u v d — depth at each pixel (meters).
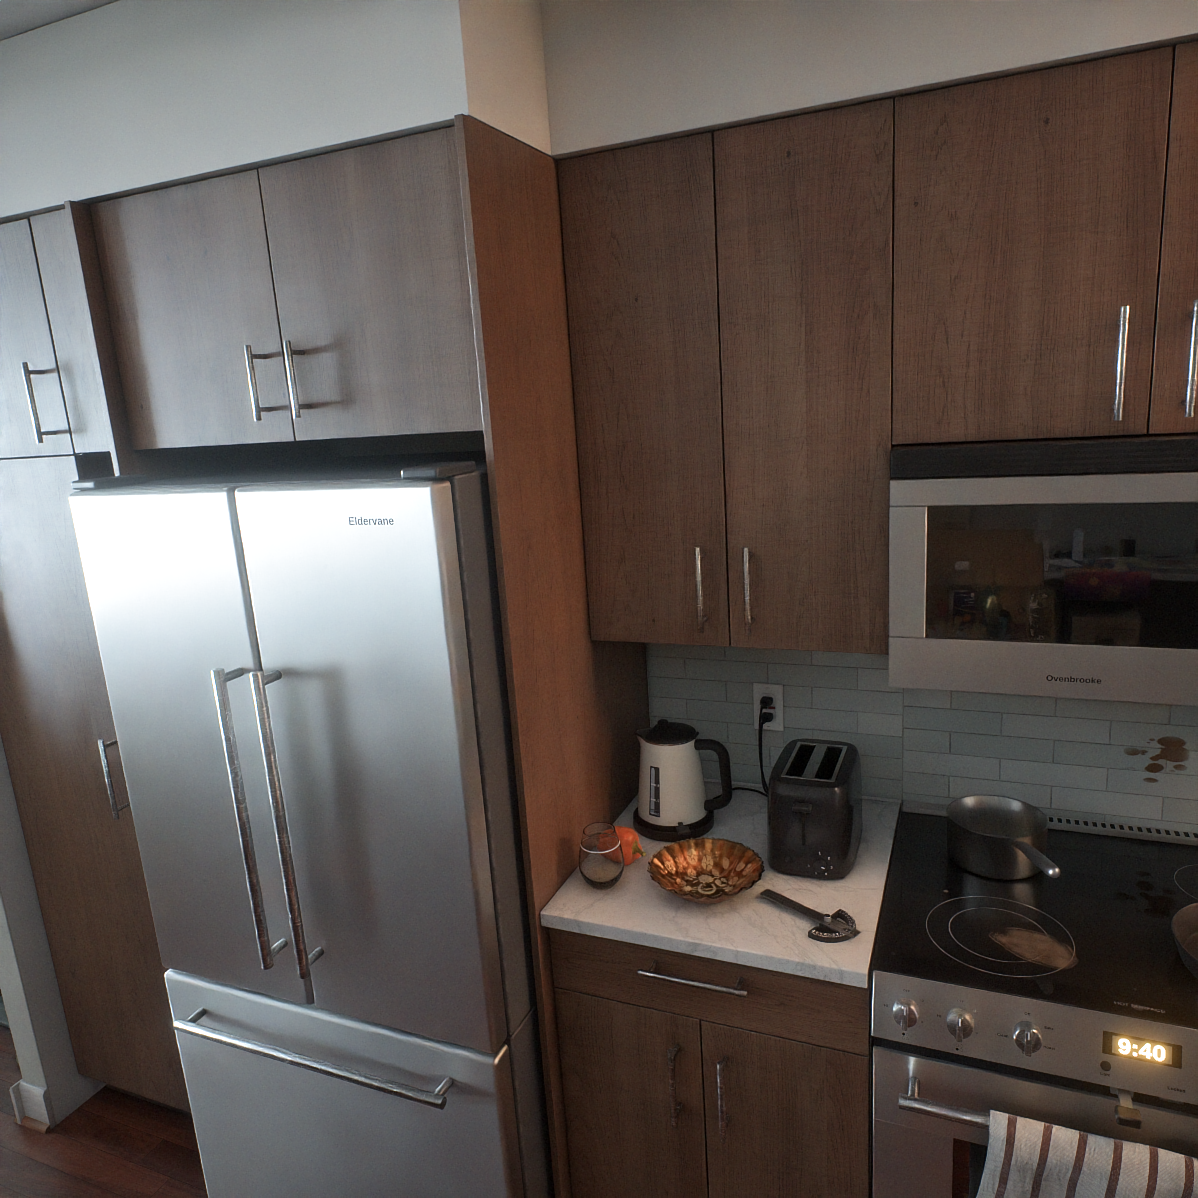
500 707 1.576
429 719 1.475
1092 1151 1.273
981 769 1.920
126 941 2.244
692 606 1.747
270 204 1.573
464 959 1.568
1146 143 1.300
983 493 1.431
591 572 1.816
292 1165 1.899
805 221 1.505
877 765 2.008
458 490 1.430
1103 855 1.723
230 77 1.522
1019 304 1.410
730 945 1.529
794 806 1.668
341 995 1.715
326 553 1.479
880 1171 1.493
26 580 2.072
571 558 1.759
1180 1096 1.269
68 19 1.627
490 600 1.533
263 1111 1.896
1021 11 1.306
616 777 2.014
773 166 1.505
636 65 1.535
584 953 1.684
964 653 1.500
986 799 1.808
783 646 1.693
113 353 1.796
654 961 1.617
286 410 1.663
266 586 1.548
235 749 1.600
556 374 1.675
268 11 1.465
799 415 1.583
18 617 2.115
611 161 1.609
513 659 1.550
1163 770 1.780
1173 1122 1.284
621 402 1.707
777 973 1.530
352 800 1.585
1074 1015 1.322
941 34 1.351
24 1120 2.443
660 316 1.639
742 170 1.525
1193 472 1.315
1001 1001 1.361
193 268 1.672
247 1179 1.975
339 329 1.577
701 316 1.610
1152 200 1.313
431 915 1.575
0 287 1.884
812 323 1.538
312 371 1.620
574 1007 1.724
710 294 1.595
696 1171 1.699
